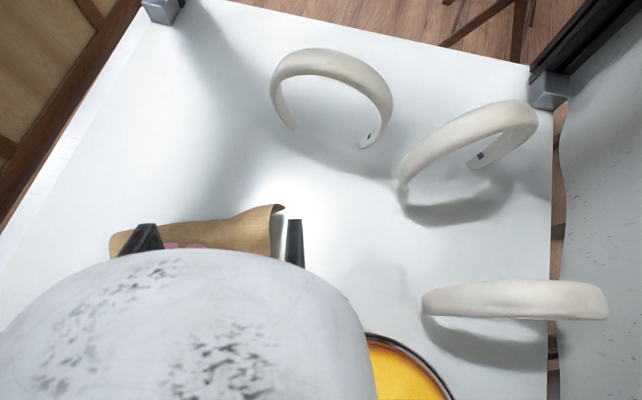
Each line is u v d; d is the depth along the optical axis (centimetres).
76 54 125.6
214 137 46.7
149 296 5.2
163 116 47.7
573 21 42.8
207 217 42.7
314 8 150.7
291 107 48.6
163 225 39.8
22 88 109.9
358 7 151.4
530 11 133.6
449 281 40.4
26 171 117.7
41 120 118.0
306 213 43.1
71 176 44.3
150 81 49.8
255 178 44.7
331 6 151.3
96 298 5.3
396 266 40.9
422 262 41.2
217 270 5.9
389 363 23.6
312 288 6.3
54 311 5.3
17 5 101.7
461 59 52.3
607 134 38.8
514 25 111.0
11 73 105.3
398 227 42.7
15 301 38.8
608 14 38.5
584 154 42.0
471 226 42.9
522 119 30.8
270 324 5.2
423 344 38.0
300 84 50.1
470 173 45.5
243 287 5.6
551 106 48.0
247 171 45.0
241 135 46.9
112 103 48.3
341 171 45.2
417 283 40.3
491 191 44.6
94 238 41.5
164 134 46.7
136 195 43.5
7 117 107.8
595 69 45.1
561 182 123.0
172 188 44.0
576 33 41.5
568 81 46.7
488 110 30.5
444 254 41.6
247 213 38.1
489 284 26.7
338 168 45.4
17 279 39.6
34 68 111.9
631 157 35.5
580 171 42.5
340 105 48.9
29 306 6.0
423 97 49.7
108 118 47.5
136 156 45.5
